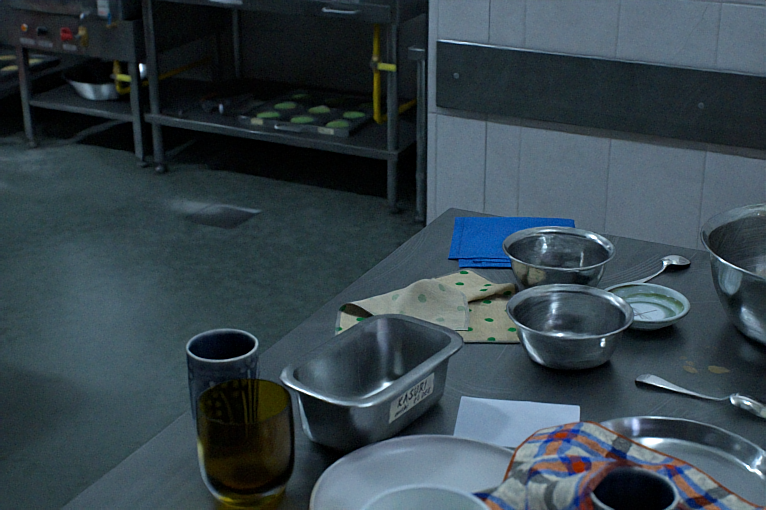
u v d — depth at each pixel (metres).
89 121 5.159
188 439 1.114
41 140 4.922
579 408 1.161
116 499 1.028
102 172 4.567
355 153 4.137
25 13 4.592
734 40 2.435
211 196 4.330
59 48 4.577
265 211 4.194
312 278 3.683
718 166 2.537
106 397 3.033
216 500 1.026
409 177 4.507
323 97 4.603
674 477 1.022
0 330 3.372
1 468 2.745
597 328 1.285
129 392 3.055
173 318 3.436
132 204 4.260
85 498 1.030
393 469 1.053
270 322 3.411
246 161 4.679
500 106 2.697
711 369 1.232
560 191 2.716
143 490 1.040
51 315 3.457
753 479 1.035
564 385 1.203
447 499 0.838
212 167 4.616
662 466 1.016
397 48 3.958
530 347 1.224
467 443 1.075
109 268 3.756
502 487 0.981
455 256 1.492
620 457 1.053
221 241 3.950
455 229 1.571
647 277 1.433
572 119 2.633
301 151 4.787
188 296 3.569
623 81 2.553
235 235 3.997
